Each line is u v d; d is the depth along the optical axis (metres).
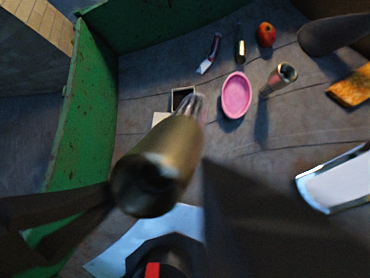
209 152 0.107
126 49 0.500
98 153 0.318
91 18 0.442
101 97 0.388
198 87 0.234
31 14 0.851
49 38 0.881
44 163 1.130
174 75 0.322
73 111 0.303
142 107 0.369
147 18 0.360
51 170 0.231
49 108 1.522
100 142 0.334
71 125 0.288
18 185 1.159
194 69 0.266
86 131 0.311
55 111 1.427
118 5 0.368
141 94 0.392
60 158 0.247
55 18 0.978
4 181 1.331
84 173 0.270
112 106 0.417
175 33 0.349
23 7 0.829
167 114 0.274
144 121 0.339
